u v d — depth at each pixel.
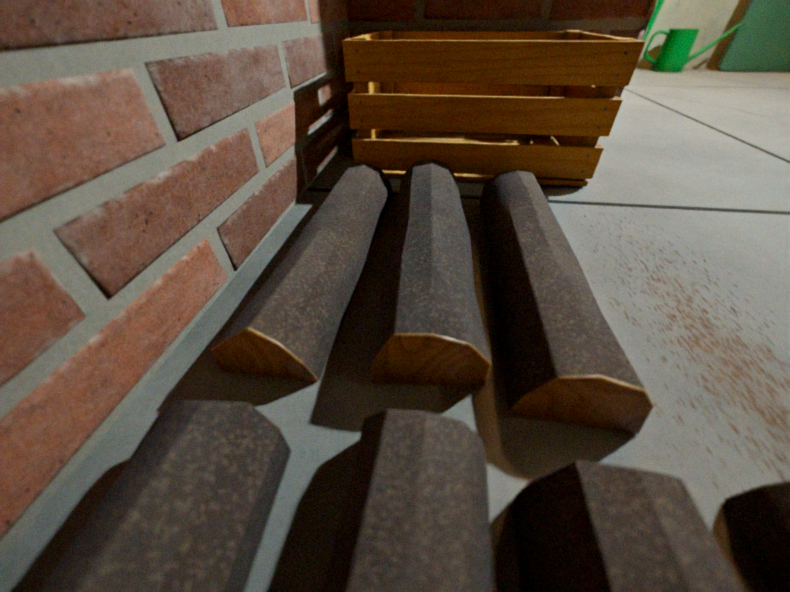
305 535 0.186
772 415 0.238
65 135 0.189
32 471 0.187
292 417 0.240
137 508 0.145
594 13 0.643
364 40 0.450
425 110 0.497
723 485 0.204
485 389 0.257
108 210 0.218
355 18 0.693
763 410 0.241
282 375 0.259
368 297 0.341
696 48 1.631
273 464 0.195
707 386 0.258
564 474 0.166
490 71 0.455
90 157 0.204
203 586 0.142
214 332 0.304
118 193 0.227
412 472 0.161
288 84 0.457
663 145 0.724
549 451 0.221
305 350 0.249
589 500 0.151
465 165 0.543
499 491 0.202
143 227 0.245
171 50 0.261
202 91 0.293
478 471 0.183
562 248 0.317
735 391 0.253
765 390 0.255
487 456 0.218
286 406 0.247
